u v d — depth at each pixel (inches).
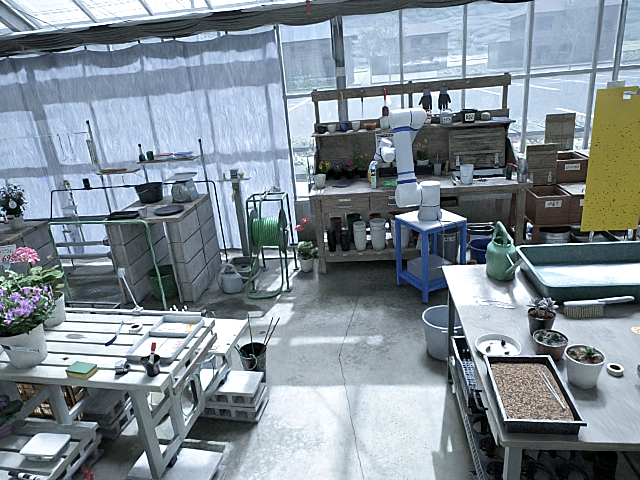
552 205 156.35
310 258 178.58
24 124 188.32
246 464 92.45
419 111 140.00
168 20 159.74
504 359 66.28
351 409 104.55
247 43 167.46
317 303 153.21
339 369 118.80
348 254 170.86
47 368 77.53
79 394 109.59
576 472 74.95
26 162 194.38
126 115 182.32
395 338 129.81
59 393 91.52
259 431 100.67
